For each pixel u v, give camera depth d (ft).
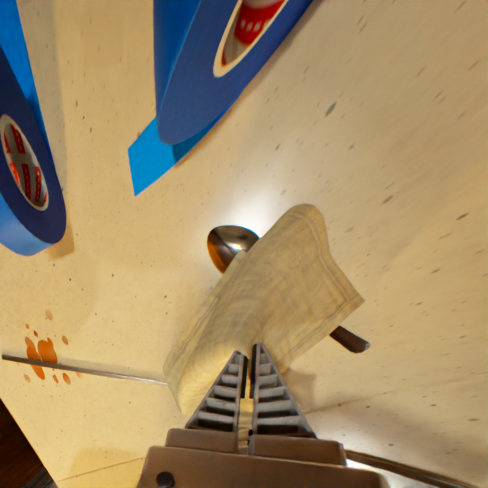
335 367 0.717
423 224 0.612
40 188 0.761
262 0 0.550
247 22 0.551
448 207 0.604
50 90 0.756
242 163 0.649
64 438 1.229
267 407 0.408
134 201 0.751
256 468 0.297
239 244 0.691
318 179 0.623
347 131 0.605
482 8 0.571
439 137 0.590
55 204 0.784
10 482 5.135
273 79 0.618
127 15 0.675
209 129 0.654
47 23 0.732
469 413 0.691
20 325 1.078
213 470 0.311
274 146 0.630
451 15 0.575
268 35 0.572
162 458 0.340
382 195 0.611
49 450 1.302
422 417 0.709
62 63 0.734
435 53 0.580
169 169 0.697
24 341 1.101
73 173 0.788
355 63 0.594
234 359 0.511
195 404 0.840
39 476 2.744
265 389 0.425
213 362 0.598
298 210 0.610
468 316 0.638
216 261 0.709
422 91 0.586
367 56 0.591
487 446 0.709
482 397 0.678
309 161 0.621
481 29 0.573
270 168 0.638
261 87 0.623
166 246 0.762
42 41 0.743
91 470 1.240
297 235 0.596
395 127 0.595
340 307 0.635
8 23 0.764
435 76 0.582
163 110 0.521
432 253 0.619
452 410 0.694
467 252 0.614
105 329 0.936
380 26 0.586
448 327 0.647
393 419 0.724
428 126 0.590
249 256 0.612
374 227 0.622
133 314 0.876
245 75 0.600
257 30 0.554
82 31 0.708
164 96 0.501
